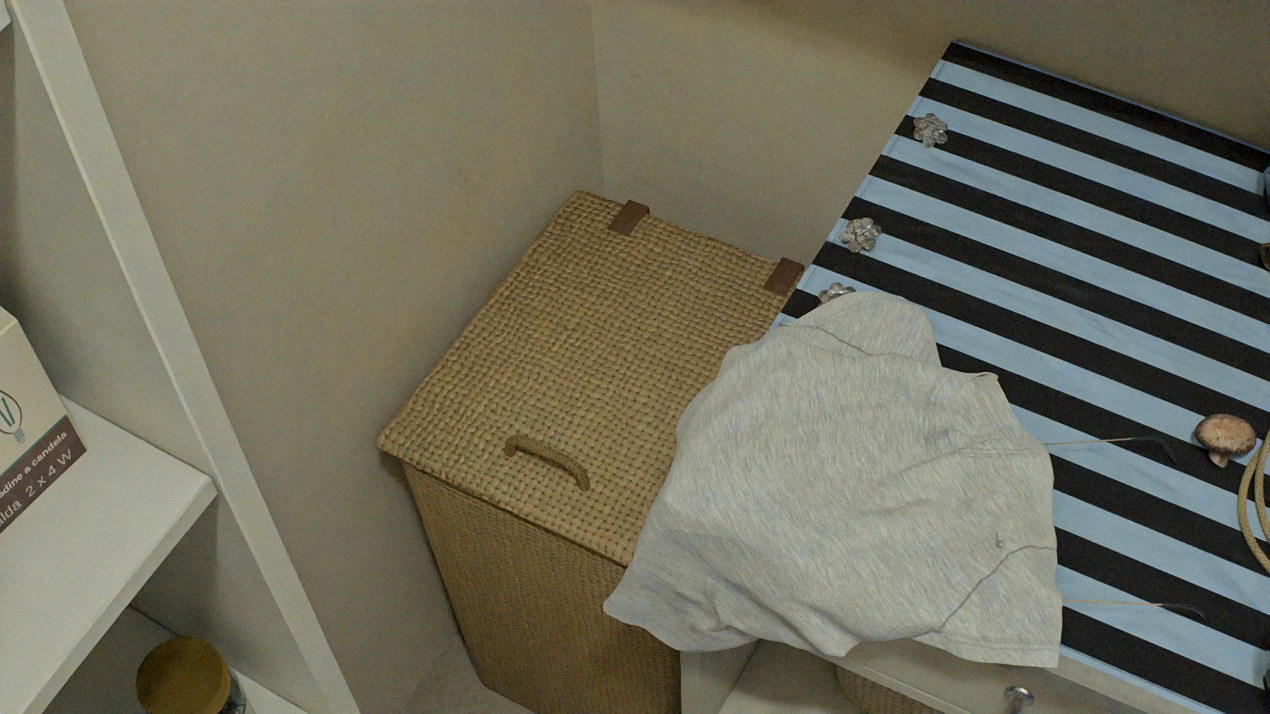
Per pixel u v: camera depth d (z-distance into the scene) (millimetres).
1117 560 1041
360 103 1325
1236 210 1256
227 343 1278
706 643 1198
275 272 1305
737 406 1118
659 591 1169
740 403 1118
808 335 1157
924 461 1099
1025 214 1261
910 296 1207
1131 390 1137
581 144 1791
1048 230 1248
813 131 1636
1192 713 962
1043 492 1047
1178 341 1166
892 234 1252
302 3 1188
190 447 737
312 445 1480
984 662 1070
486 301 1629
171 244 1154
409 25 1347
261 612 888
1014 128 1330
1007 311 1193
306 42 1214
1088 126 1329
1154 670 984
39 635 692
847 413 1093
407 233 1494
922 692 1155
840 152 1638
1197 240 1235
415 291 1556
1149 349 1162
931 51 1464
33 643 689
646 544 1130
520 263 1658
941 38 1445
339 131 1312
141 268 630
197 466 752
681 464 1107
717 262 1646
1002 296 1203
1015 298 1202
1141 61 1335
